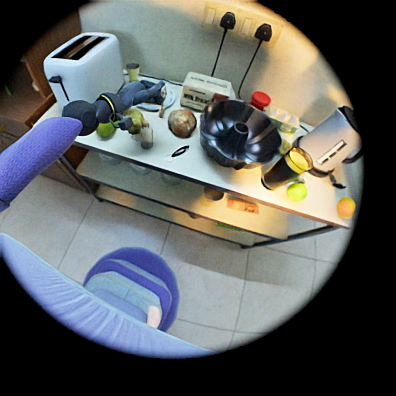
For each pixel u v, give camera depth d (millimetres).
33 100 577
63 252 1037
